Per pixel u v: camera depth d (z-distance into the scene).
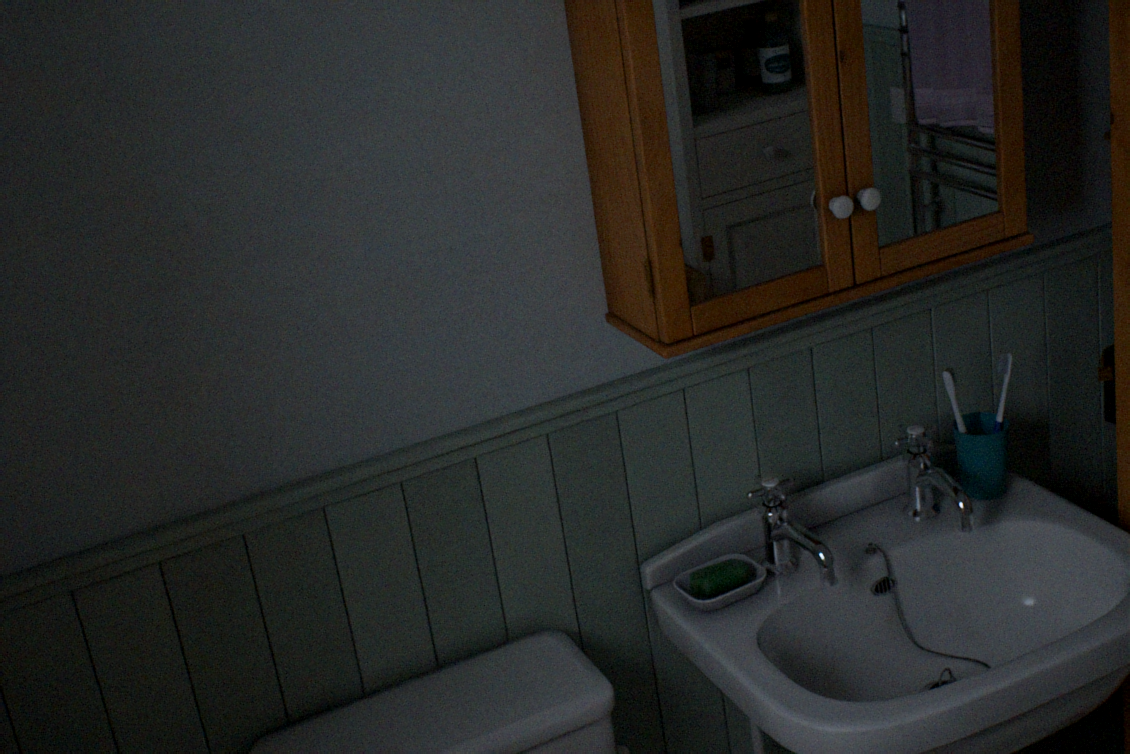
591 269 1.861
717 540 2.000
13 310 1.585
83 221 1.591
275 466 1.755
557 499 1.914
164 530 1.700
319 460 1.777
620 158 1.724
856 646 1.978
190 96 1.602
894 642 1.999
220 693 1.789
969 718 1.687
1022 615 2.028
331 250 1.714
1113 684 1.820
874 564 1.970
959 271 2.095
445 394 1.823
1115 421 2.028
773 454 2.038
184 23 1.580
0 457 1.621
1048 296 2.168
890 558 1.978
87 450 1.658
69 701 1.712
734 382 1.980
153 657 1.741
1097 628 1.767
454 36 1.707
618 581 1.987
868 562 1.968
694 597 1.932
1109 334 2.237
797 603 1.922
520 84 1.756
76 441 1.650
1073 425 2.256
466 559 1.881
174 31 1.578
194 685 1.772
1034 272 2.136
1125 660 1.771
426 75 1.705
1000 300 2.132
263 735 1.828
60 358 1.619
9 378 1.602
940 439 2.155
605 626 1.997
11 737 1.695
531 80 1.760
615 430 1.922
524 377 1.862
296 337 1.724
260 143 1.647
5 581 1.642
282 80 1.639
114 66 1.562
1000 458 2.046
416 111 1.712
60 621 1.683
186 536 1.703
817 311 1.824
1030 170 2.109
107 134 1.577
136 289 1.633
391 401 1.795
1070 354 2.216
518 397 1.866
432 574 1.866
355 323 1.750
